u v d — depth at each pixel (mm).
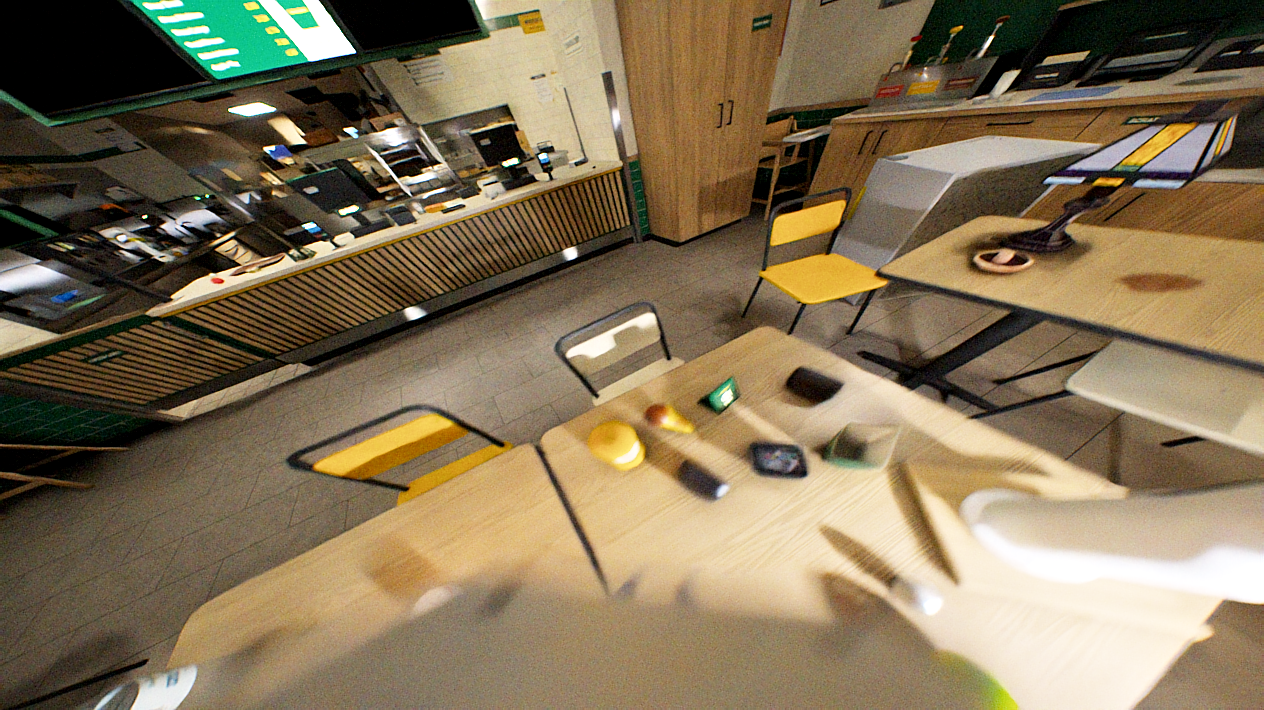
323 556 555
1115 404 711
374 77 3214
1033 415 1087
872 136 1845
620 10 1622
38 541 1602
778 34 1721
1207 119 530
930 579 375
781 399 610
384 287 2202
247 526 1407
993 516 377
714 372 699
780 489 485
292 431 1871
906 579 360
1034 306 658
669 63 1599
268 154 6398
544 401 1630
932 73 1635
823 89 2288
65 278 2524
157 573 1317
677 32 1494
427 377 2014
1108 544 273
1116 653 308
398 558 525
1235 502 207
